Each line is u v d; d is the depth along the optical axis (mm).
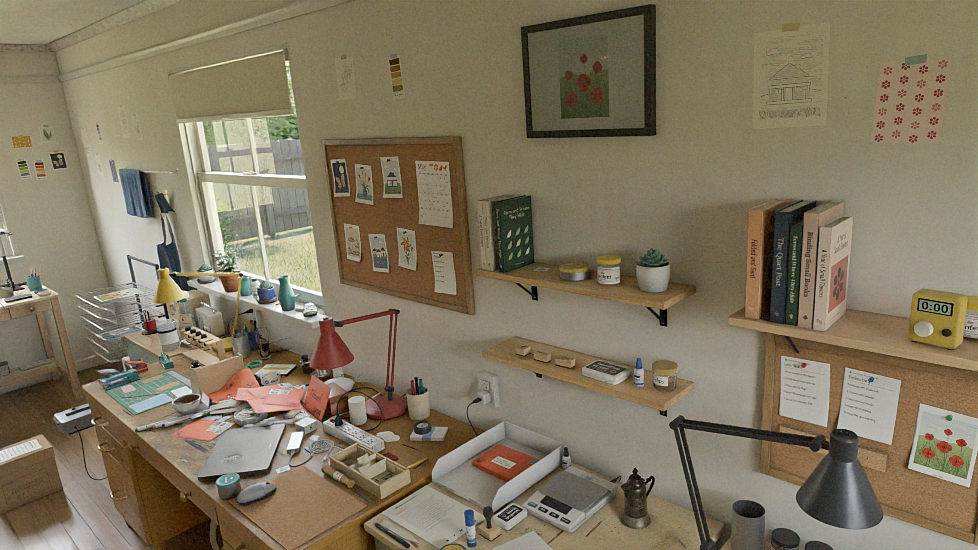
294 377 2815
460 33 1939
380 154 2329
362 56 2288
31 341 4910
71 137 4927
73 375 4528
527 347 1905
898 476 1359
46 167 4836
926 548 1365
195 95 3273
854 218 1312
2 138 4622
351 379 2751
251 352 3157
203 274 3140
